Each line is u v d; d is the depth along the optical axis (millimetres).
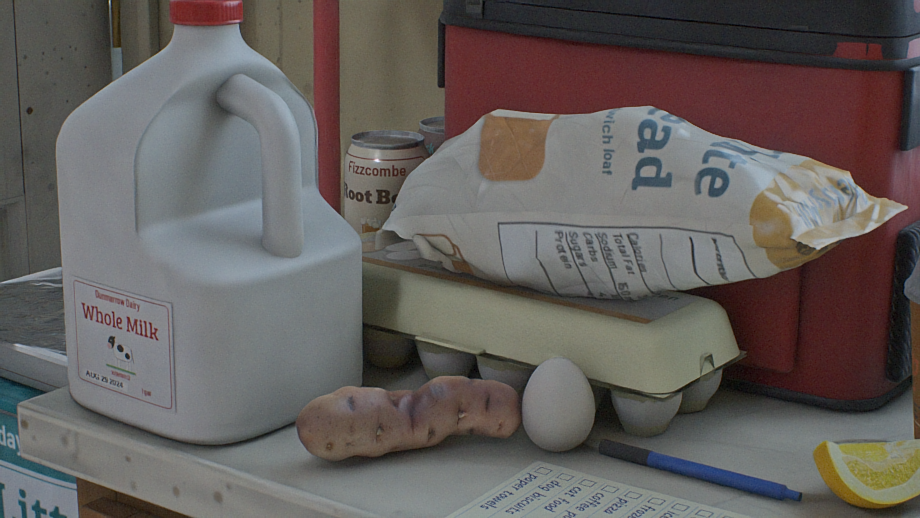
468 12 1127
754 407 1047
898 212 942
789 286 1023
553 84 1109
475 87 1148
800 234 871
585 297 1029
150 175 953
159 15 1759
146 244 953
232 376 960
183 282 943
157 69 975
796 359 1045
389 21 1582
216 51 975
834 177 923
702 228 918
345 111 1638
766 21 1004
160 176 959
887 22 971
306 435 924
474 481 930
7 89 1695
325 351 1014
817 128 1003
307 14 1640
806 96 1003
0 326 1393
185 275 943
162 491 975
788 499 911
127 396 989
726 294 1049
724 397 1064
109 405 1004
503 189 1022
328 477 933
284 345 984
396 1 1572
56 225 1779
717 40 1024
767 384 1062
